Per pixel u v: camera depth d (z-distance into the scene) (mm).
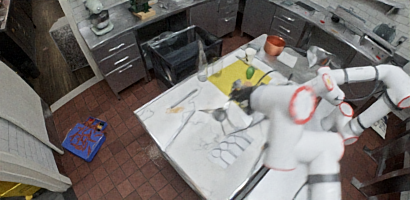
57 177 1305
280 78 1296
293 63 1383
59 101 2133
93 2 1332
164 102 1116
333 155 336
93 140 1741
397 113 2028
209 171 870
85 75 2463
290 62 1382
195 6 2056
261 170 1743
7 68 1304
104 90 2290
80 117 2007
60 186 1357
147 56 2362
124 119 2032
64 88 2290
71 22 1574
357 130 799
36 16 4251
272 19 2443
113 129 1944
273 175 904
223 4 2388
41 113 1621
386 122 2031
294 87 336
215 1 2241
